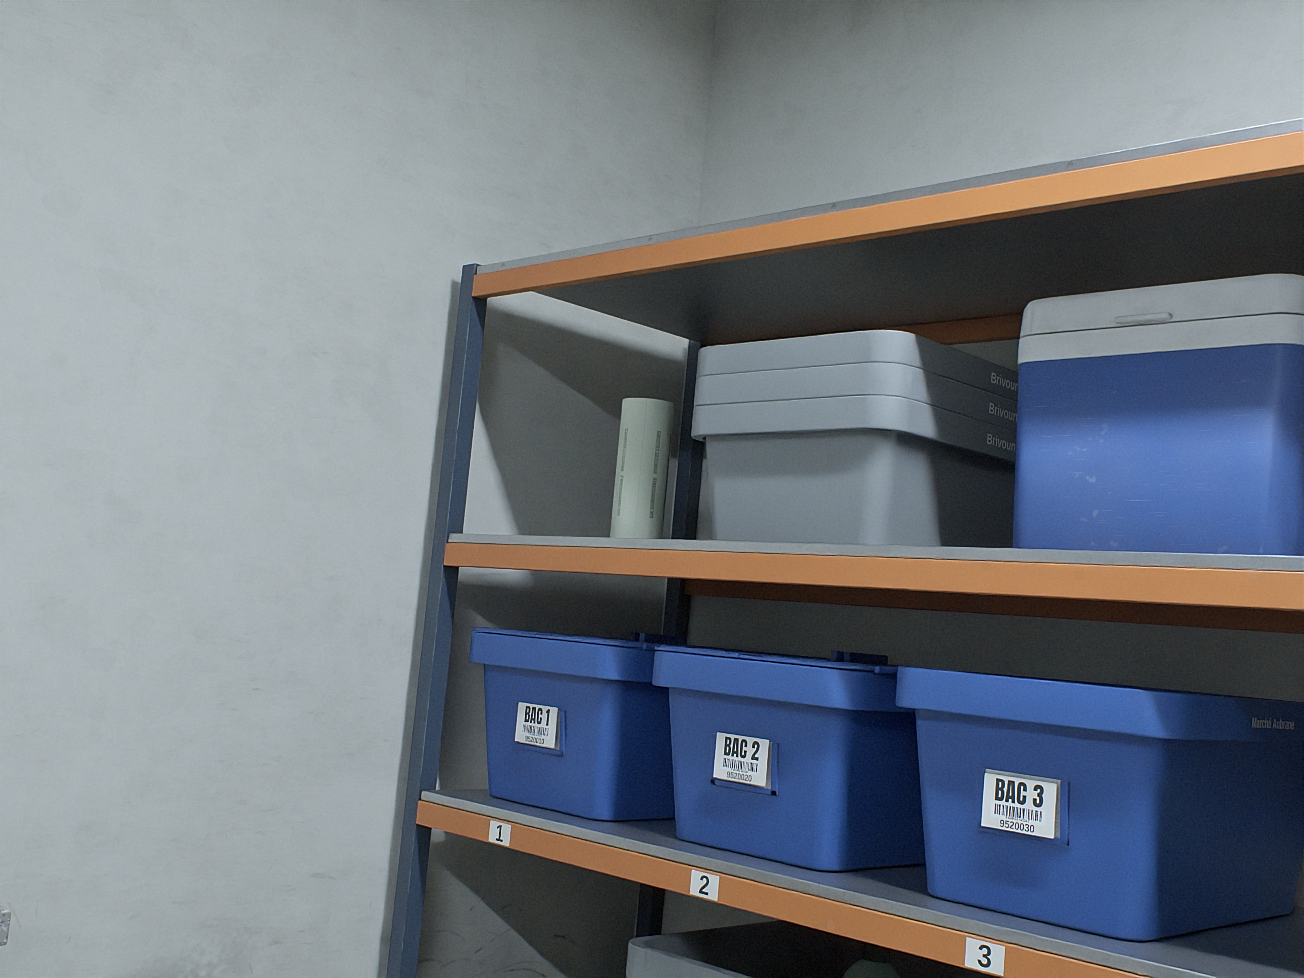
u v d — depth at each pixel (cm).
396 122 247.8
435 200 253.5
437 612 243.6
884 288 233.7
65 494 206.3
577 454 276.8
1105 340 178.9
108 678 210.5
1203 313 170.6
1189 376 170.9
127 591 212.7
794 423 198.7
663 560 208.3
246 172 227.3
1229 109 223.7
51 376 205.0
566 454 274.8
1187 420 170.4
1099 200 168.5
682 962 199.1
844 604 258.9
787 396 200.3
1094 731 164.4
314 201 236.0
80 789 207.3
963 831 175.8
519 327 266.9
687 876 196.7
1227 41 225.5
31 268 203.2
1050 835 166.3
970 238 201.8
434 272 253.2
